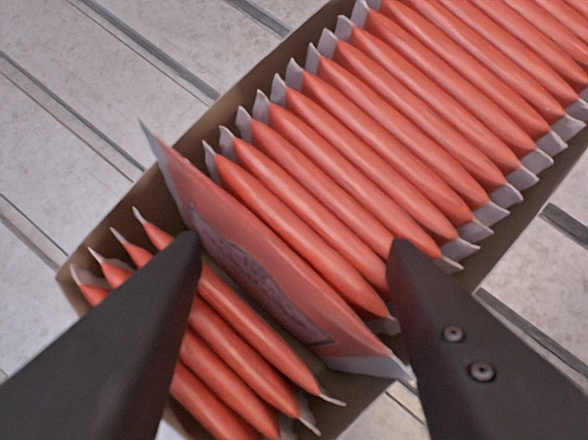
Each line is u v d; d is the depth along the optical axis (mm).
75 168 249
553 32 127
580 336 218
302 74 123
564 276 226
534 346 229
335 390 141
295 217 113
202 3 277
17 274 233
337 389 141
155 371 67
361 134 118
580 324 220
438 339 70
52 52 269
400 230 113
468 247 114
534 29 127
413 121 120
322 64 123
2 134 255
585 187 239
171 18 274
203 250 193
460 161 119
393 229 114
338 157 117
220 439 102
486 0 128
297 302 89
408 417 210
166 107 258
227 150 128
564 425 54
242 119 122
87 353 63
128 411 57
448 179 117
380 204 114
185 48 268
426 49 124
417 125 120
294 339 186
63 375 59
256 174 116
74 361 61
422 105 121
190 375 107
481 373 61
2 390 56
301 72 122
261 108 125
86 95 261
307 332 113
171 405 115
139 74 264
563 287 225
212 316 109
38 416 53
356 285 110
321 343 114
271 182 115
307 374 105
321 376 171
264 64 126
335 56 127
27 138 254
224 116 130
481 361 64
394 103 121
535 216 116
